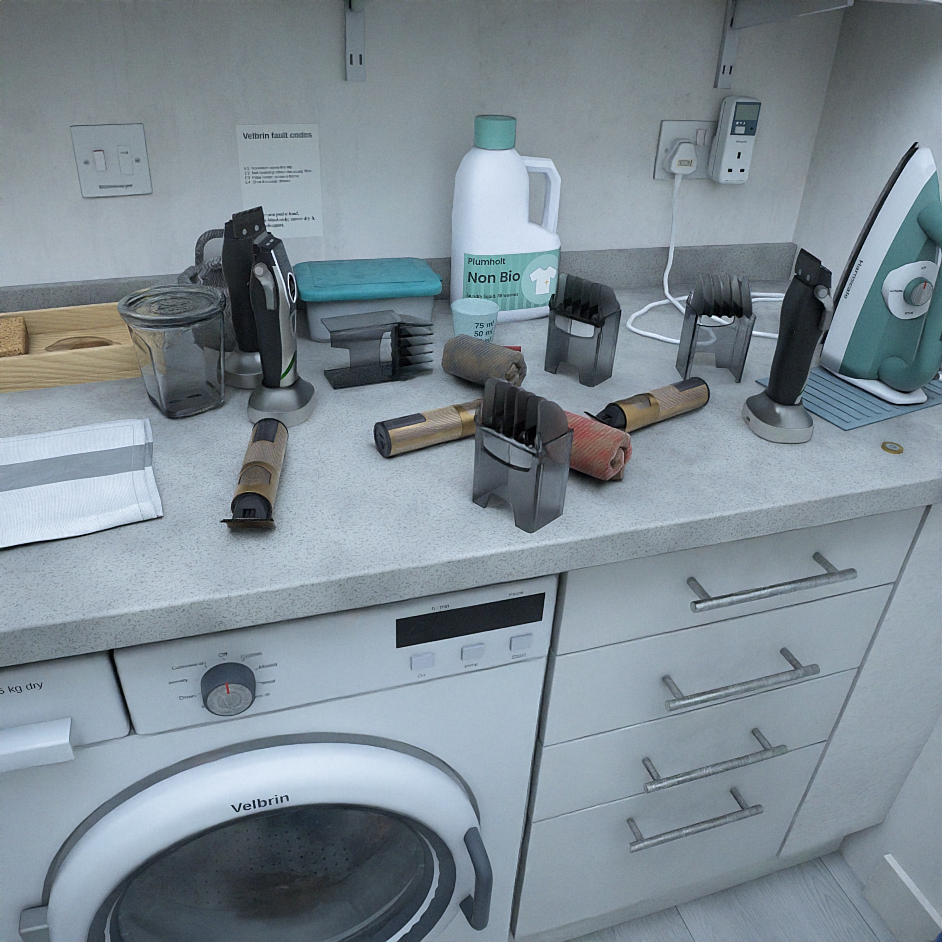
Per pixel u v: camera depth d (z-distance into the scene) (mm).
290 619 685
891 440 856
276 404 818
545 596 755
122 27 897
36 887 760
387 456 773
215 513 689
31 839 724
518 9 1018
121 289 1030
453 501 720
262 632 675
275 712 734
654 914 1295
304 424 833
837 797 1180
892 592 943
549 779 920
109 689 656
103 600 586
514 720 846
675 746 966
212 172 1010
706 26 1103
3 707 632
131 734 700
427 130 1065
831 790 1160
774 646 921
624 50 1087
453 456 788
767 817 1146
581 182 1169
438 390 915
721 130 1156
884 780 1202
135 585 603
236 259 837
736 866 1201
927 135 1047
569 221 1196
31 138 926
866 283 924
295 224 1074
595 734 905
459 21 1005
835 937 1264
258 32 943
